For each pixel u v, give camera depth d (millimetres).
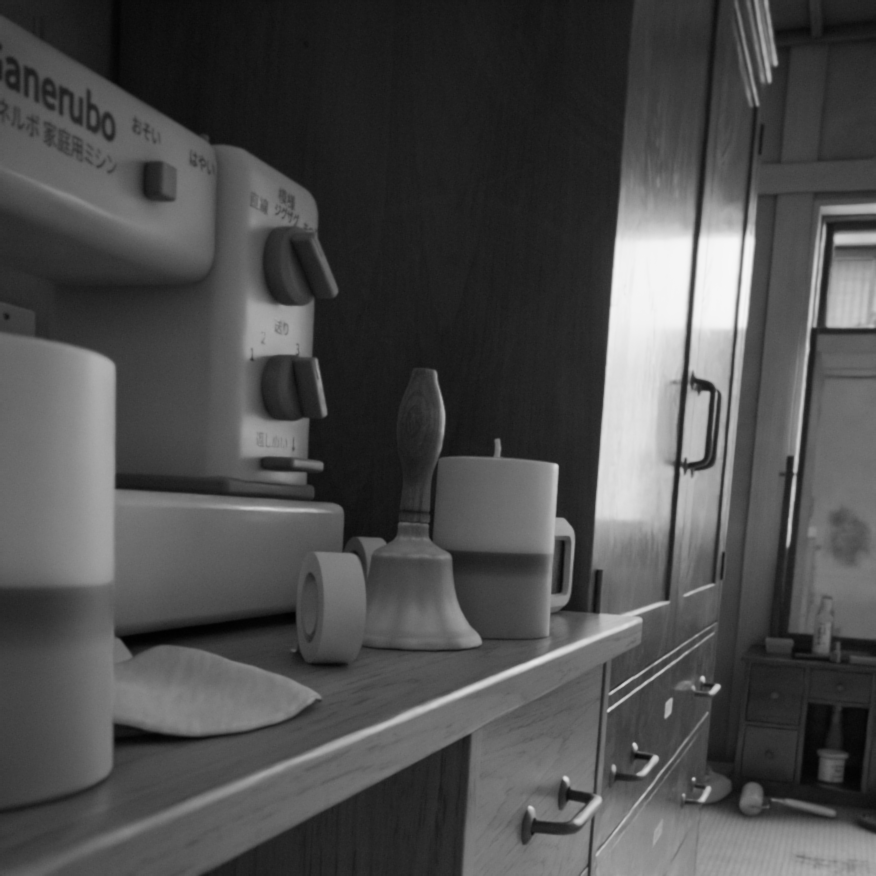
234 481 607
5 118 441
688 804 1594
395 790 534
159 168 523
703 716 1751
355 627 469
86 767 256
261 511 591
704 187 1228
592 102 829
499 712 490
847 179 3089
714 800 2878
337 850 548
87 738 256
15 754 238
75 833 226
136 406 615
